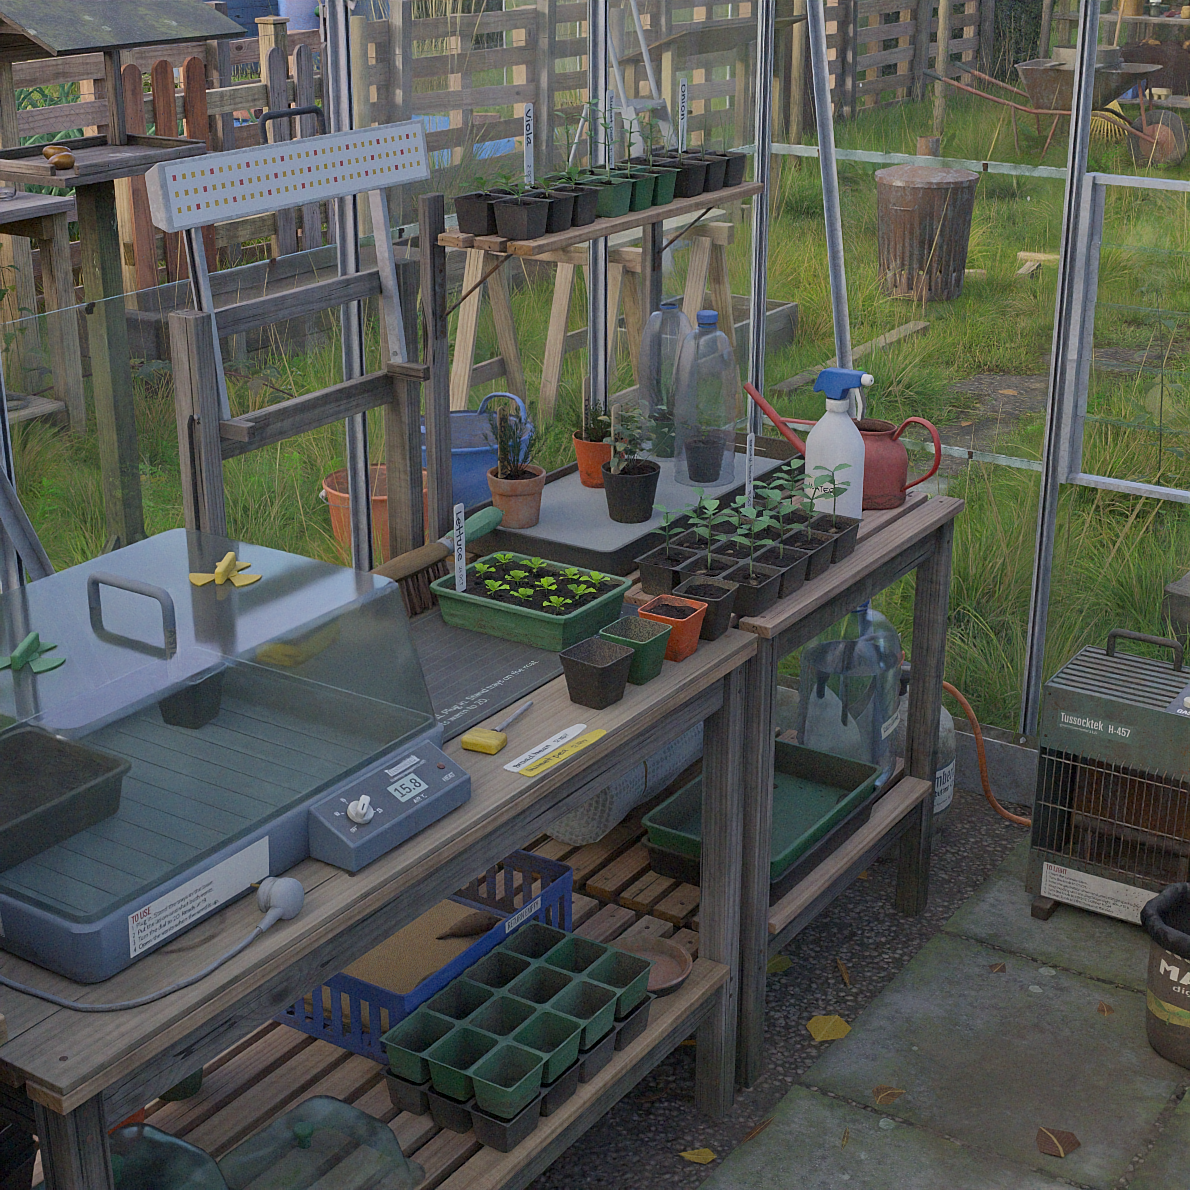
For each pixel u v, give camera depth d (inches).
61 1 148.35
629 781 117.70
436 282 107.85
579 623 97.94
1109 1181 103.91
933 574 122.11
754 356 148.08
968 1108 110.20
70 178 147.41
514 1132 89.82
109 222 158.30
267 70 263.75
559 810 88.27
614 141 110.66
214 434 92.65
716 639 99.62
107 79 162.68
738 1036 111.43
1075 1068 113.79
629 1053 97.69
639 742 93.46
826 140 138.76
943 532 120.84
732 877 104.45
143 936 69.73
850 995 121.60
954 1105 110.44
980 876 135.94
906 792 125.30
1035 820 129.76
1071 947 126.70
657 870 115.04
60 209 219.87
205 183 88.84
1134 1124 108.66
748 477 113.16
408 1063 91.72
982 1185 103.70
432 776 80.58
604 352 128.69
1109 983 122.73
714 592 100.13
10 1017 66.77
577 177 113.41
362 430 108.67
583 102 112.40
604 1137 107.98
